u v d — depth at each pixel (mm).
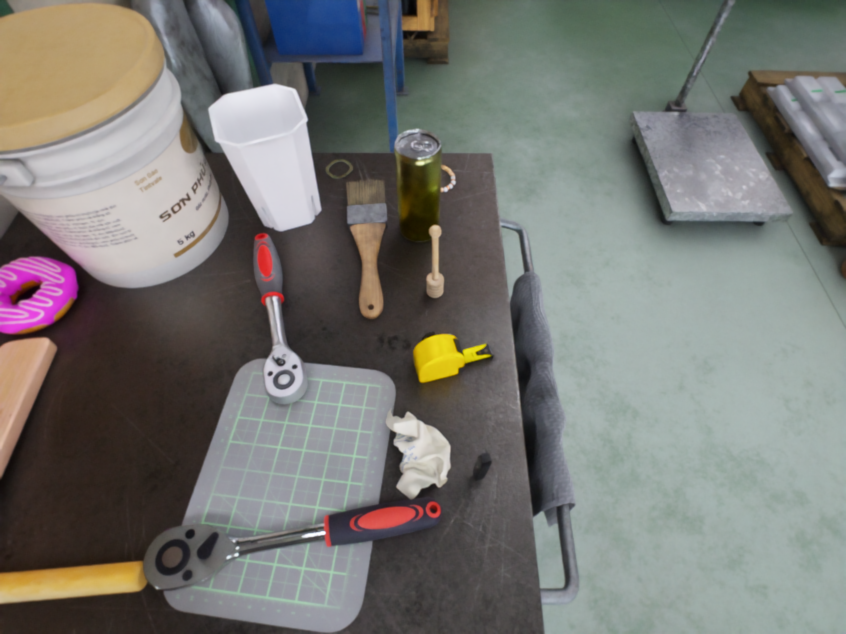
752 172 1721
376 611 377
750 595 1081
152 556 364
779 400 1347
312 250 583
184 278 559
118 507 418
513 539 406
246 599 379
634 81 2234
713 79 2251
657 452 1265
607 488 1214
